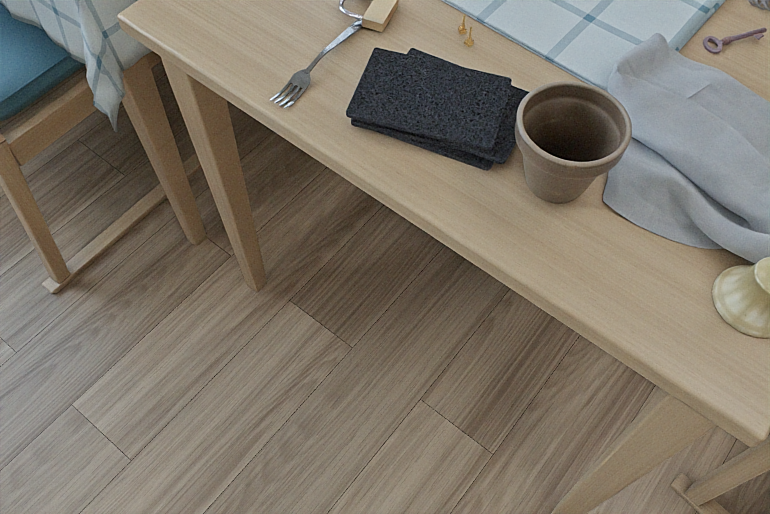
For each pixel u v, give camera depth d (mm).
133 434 1388
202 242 1615
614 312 708
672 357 684
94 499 1325
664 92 819
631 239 752
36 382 1440
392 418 1411
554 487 1347
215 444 1380
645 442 852
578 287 721
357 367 1465
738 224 761
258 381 1447
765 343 692
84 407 1415
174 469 1355
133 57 1068
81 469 1353
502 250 743
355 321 1519
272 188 1695
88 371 1454
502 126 804
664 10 919
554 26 908
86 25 976
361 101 812
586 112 747
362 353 1481
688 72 855
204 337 1496
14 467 1353
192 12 922
